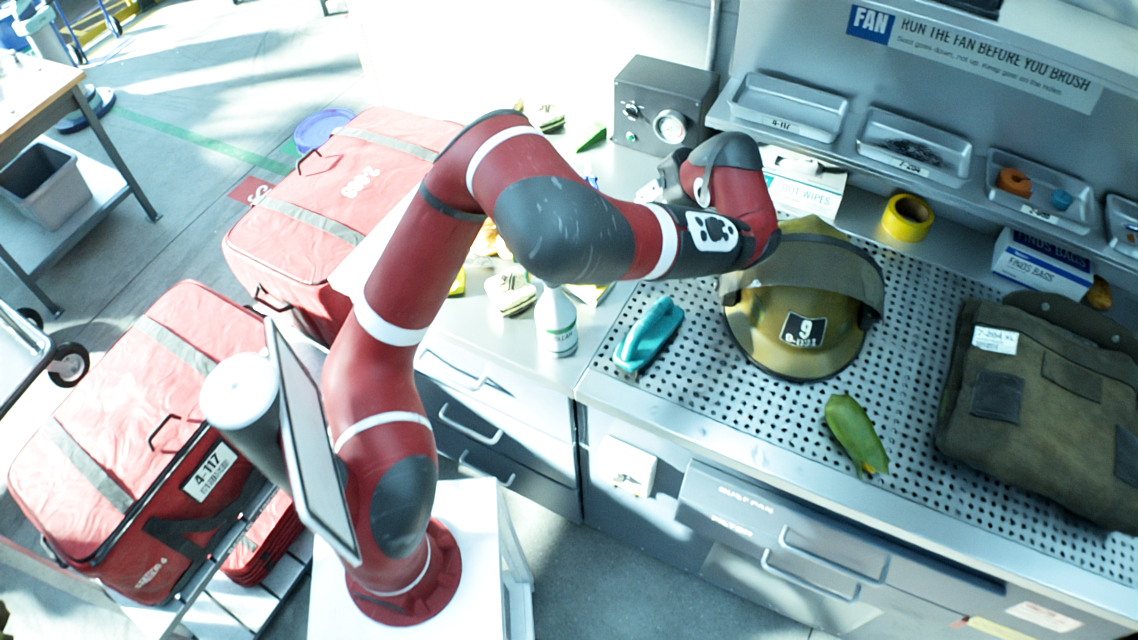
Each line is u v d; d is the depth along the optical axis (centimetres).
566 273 61.2
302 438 62.4
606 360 111.3
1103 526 77.0
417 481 76.2
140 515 112.0
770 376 106.8
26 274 231.7
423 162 170.1
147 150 327.1
